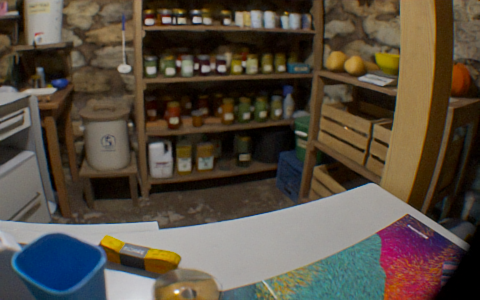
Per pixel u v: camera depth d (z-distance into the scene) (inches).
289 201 73.86
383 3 56.02
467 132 31.44
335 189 55.49
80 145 88.81
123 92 89.53
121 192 80.67
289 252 12.10
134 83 84.80
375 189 16.61
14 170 41.70
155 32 88.00
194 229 14.61
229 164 87.37
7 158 44.13
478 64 31.42
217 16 90.89
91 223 64.39
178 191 82.20
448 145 27.54
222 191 81.81
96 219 66.32
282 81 99.33
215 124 81.35
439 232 10.03
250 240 13.42
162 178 78.88
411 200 15.46
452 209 34.58
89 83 86.24
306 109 94.72
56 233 8.08
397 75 43.15
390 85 41.74
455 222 29.52
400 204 14.08
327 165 64.57
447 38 13.60
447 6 13.21
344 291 8.66
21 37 78.90
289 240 13.05
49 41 69.99
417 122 15.23
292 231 13.78
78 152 88.91
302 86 96.53
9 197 39.48
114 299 9.30
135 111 87.13
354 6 66.89
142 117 73.40
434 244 9.29
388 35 56.36
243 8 92.68
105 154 69.87
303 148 72.77
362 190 16.83
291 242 12.86
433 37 13.44
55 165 62.16
